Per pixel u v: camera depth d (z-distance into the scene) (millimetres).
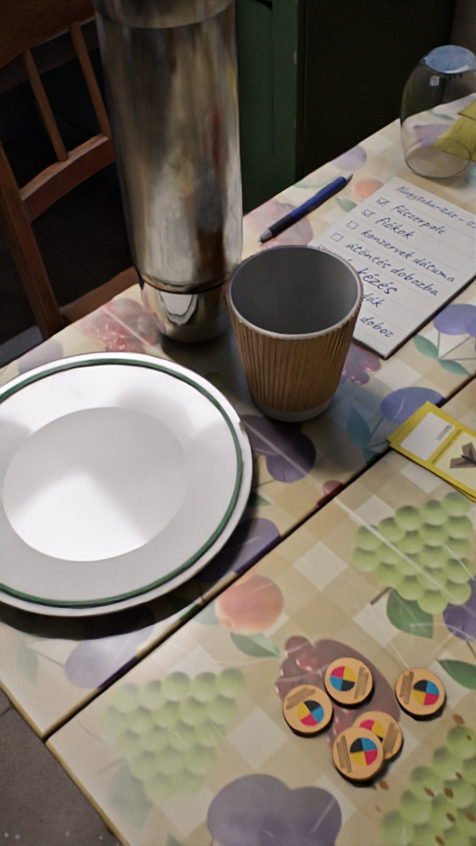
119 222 2042
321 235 814
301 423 686
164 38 512
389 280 772
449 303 759
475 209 835
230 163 603
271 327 697
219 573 608
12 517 638
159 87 536
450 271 775
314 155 1504
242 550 618
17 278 1940
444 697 546
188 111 551
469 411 684
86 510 638
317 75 1384
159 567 598
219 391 685
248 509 639
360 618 582
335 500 640
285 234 826
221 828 505
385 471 654
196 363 731
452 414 683
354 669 555
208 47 526
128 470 658
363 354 727
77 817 1234
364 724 534
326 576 602
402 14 1442
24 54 979
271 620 584
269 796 515
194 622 586
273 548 625
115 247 1988
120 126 574
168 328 717
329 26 1335
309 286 669
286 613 587
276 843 499
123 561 608
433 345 729
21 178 2167
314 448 670
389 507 634
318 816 506
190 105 548
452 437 666
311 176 879
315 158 1512
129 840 504
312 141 1477
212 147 579
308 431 681
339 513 633
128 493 645
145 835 505
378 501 638
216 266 659
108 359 712
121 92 550
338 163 890
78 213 2070
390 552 611
